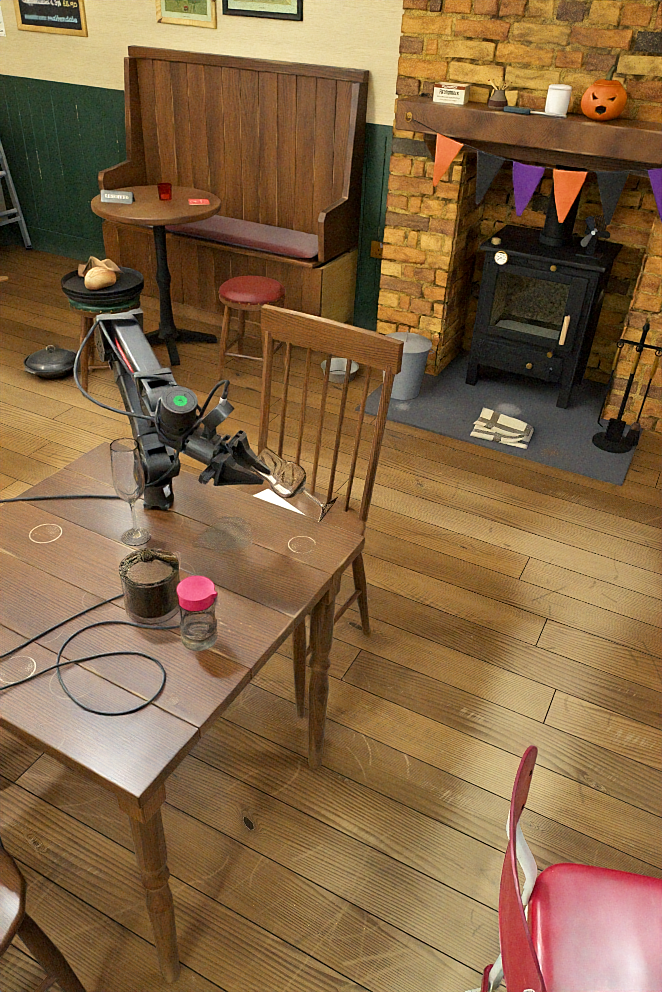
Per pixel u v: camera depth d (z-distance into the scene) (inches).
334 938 64.00
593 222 125.67
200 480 51.62
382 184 152.14
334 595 63.52
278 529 62.09
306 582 56.97
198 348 158.18
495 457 127.67
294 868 68.77
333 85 145.03
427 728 81.92
